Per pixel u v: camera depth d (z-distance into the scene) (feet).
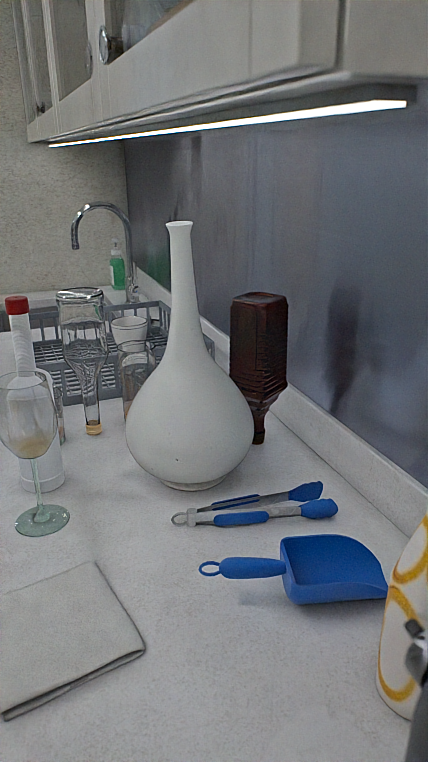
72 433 3.319
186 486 2.722
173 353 2.547
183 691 1.725
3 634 1.891
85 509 2.611
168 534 2.436
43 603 2.019
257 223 3.412
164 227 5.362
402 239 2.196
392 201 2.218
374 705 1.675
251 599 2.078
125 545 2.370
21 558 2.298
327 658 1.833
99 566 2.251
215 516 2.451
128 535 2.432
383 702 1.684
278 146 3.024
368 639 1.903
